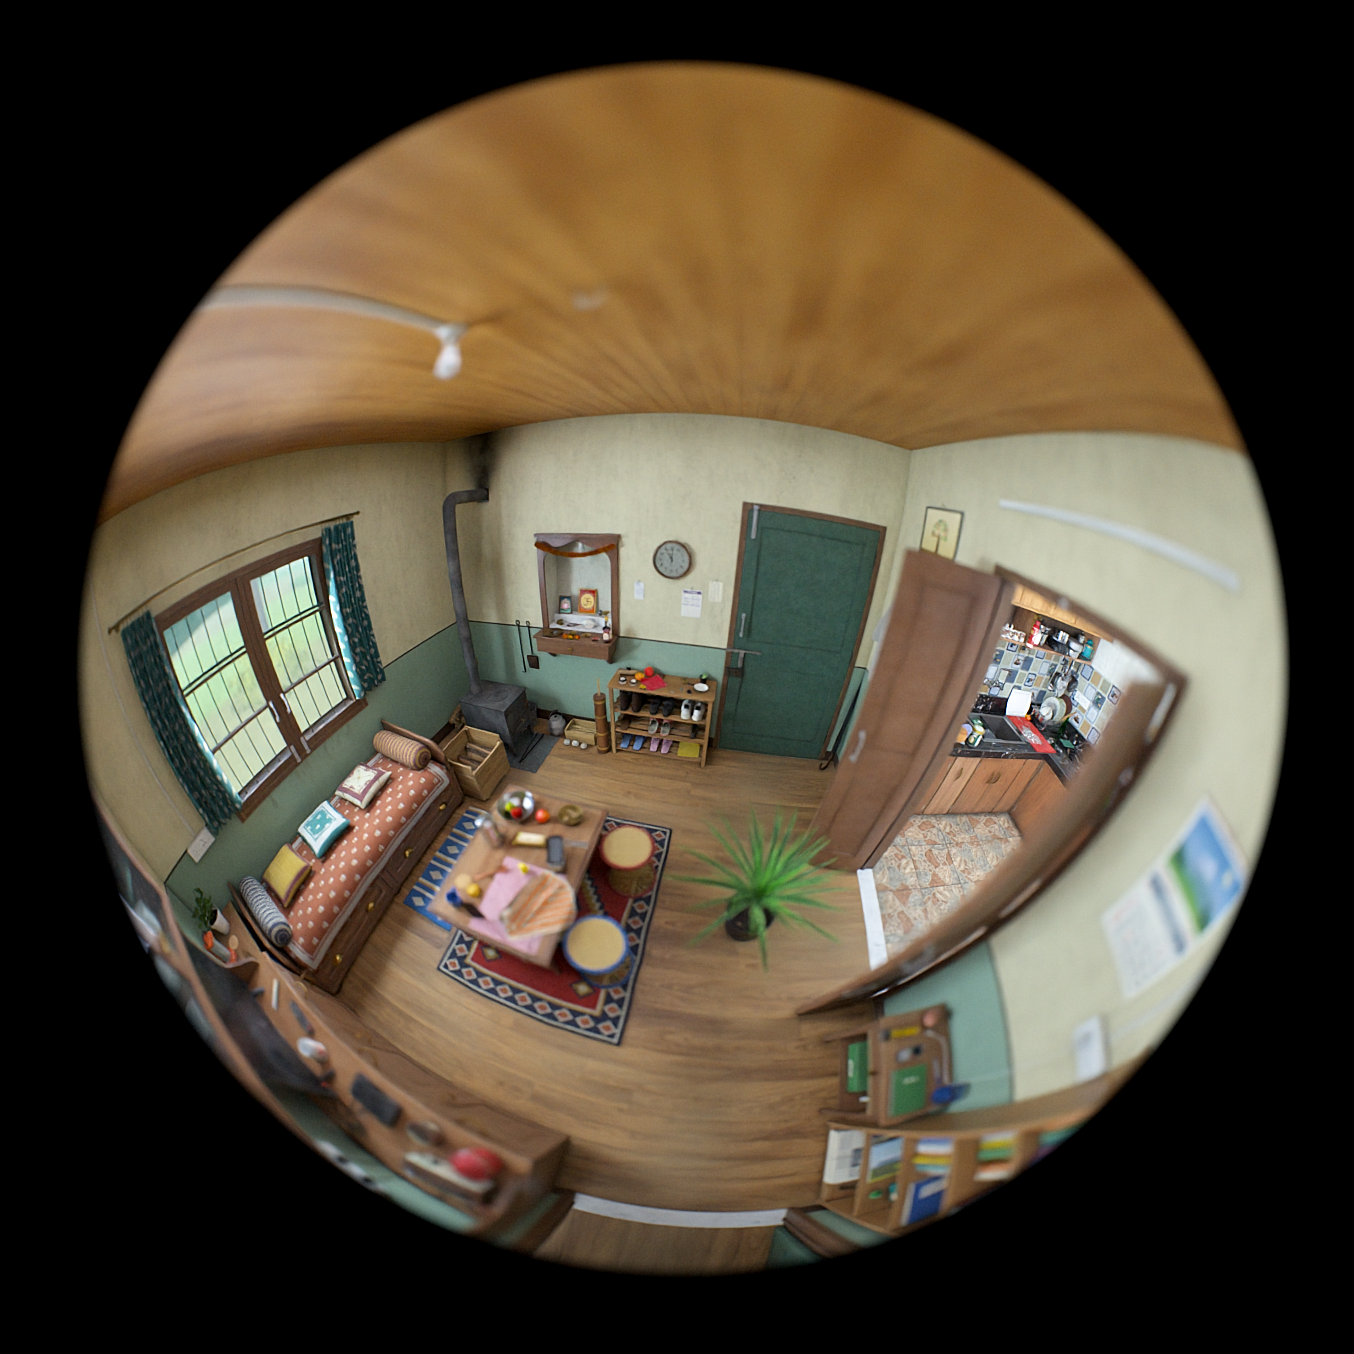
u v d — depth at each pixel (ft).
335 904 3.153
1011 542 3.158
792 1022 3.775
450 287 1.116
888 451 6.005
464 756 8.349
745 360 3.201
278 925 1.856
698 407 5.839
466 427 6.035
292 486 3.231
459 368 2.742
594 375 3.908
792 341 2.465
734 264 1.307
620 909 5.804
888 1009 3.354
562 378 3.914
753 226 0.861
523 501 7.837
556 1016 3.672
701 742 9.272
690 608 8.536
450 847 6.319
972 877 5.855
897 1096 1.310
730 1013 4.025
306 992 1.259
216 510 1.610
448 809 6.888
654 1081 2.842
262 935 1.471
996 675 7.768
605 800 8.349
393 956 3.648
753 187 0.517
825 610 8.017
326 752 5.082
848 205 0.490
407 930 4.267
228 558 2.192
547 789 8.438
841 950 4.962
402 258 0.561
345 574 5.062
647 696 9.877
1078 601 2.032
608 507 7.678
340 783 5.430
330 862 3.742
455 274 0.984
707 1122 2.143
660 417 6.533
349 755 5.792
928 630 4.142
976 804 7.478
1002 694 7.978
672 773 9.387
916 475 5.768
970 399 2.339
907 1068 1.630
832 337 2.174
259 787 3.086
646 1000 4.211
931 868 6.365
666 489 7.309
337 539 4.586
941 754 4.934
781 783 9.203
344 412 2.599
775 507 7.102
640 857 5.702
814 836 6.407
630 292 1.747
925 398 2.891
